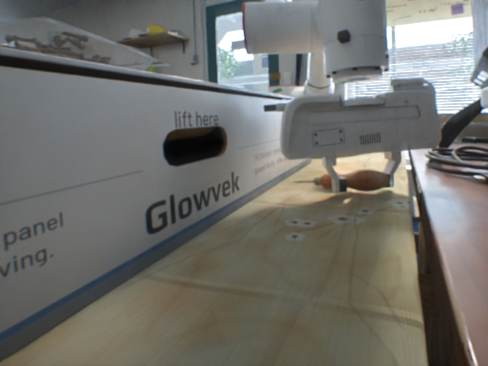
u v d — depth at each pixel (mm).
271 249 213
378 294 152
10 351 118
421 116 340
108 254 162
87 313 146
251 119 339
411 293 152
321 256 199
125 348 122
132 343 125
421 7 2032
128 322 138
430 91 354
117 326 136
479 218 237
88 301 151
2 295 116
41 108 130
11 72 120
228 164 289
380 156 659
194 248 218
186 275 180
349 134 331
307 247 214
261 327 133
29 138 126
